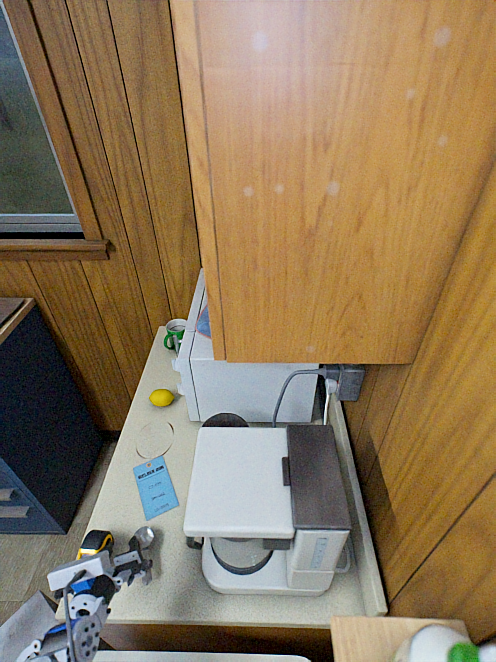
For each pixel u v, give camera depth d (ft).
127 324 4.942
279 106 1.086
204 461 1.994
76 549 5.350
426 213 1.284
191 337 3.074
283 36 0.983
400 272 1.440
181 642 2.790
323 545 1.790
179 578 2.454
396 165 1.184
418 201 1.258
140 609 2.329
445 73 1.028
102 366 5.494
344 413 3.189
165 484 2.964
